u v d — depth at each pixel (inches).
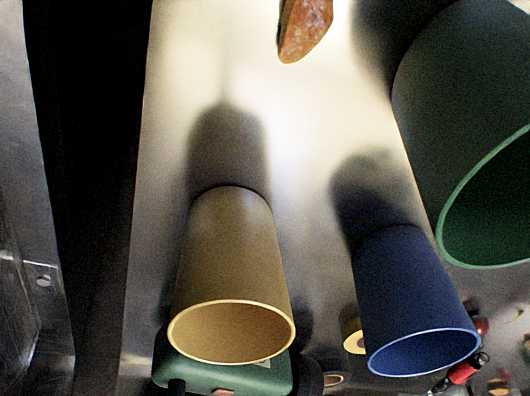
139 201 8.38
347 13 5.46
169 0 5.19
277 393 14.04
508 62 4.12
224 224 7.30
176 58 5.86
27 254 9.72
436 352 9.79
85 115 10.38
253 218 7.65
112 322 18.39
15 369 10.63
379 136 7.30
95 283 18.34
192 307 6.26
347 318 13.93
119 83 15.80
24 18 5.28
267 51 5.85
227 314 9.13
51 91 7.15
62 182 9.04
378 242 9.44
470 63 4.53
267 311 8.78
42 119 6.90
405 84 5.80
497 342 16.71
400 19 5.57
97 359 17.13
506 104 3.89
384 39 5.80
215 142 7.21
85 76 9.66
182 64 5.94
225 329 8.92
